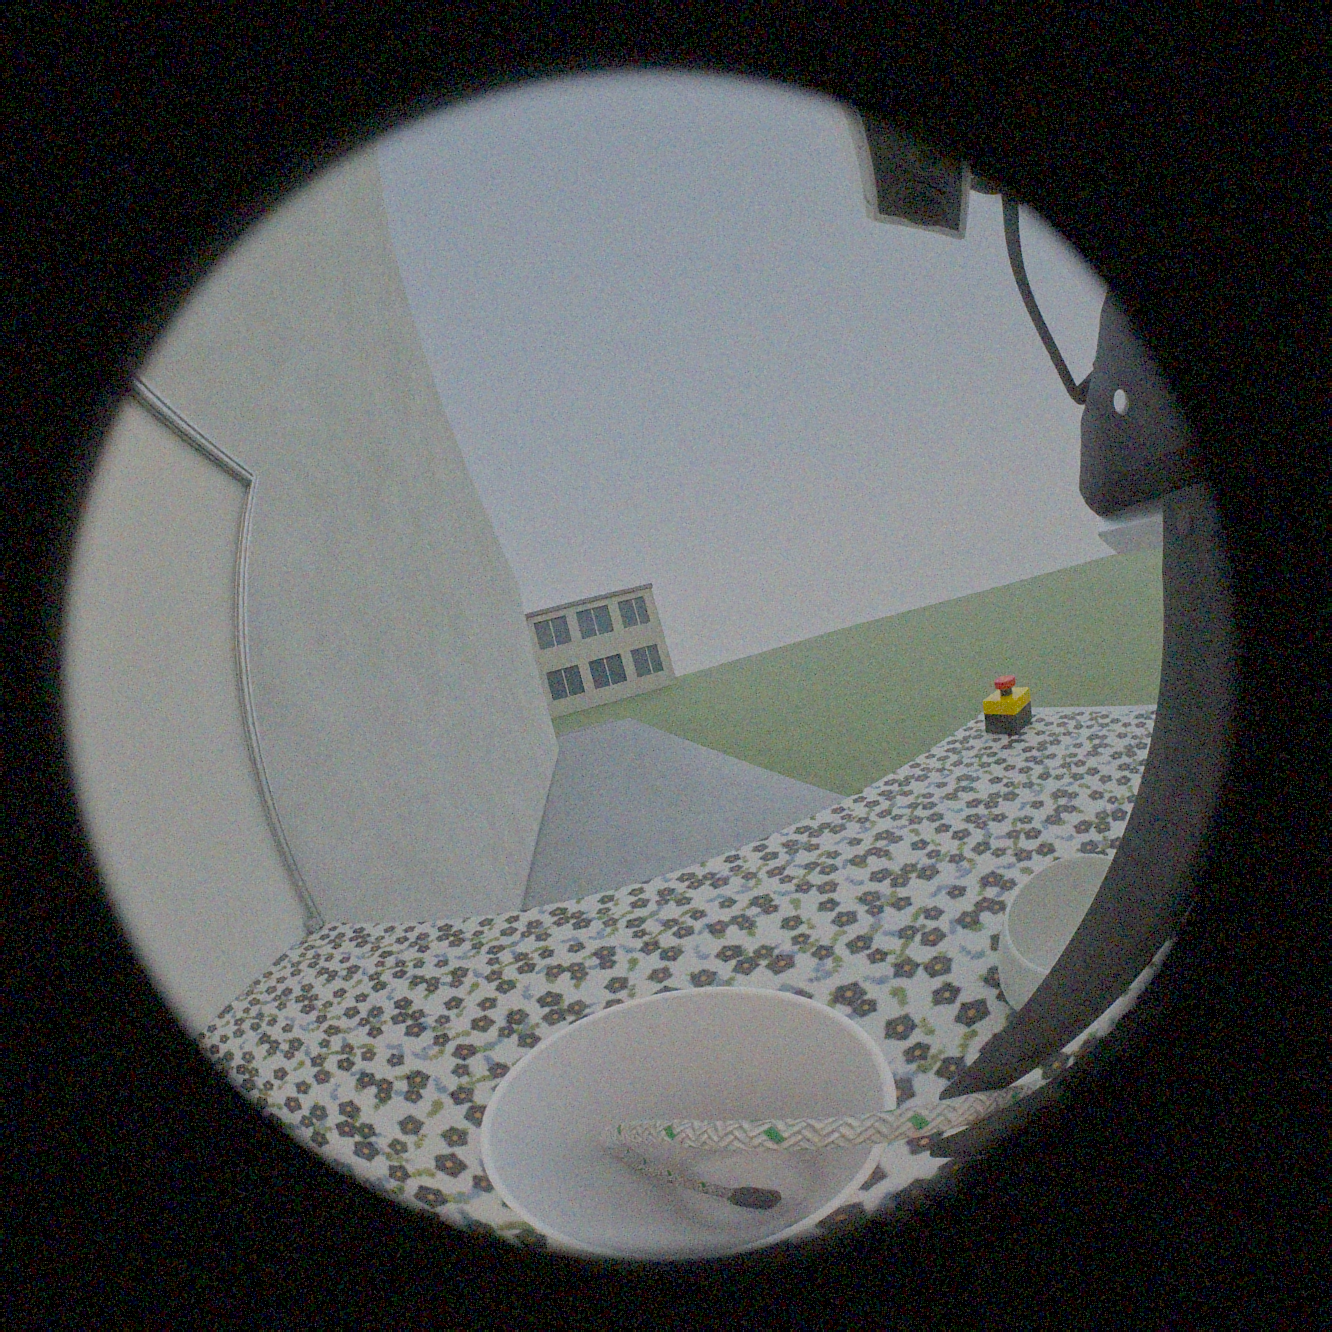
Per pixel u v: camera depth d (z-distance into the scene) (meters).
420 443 1.874
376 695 1.022
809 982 0.189
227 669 0.302
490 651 3.275
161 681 0.160
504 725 3.058
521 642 6.199
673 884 0.395
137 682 0.114
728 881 0.370
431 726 1.452
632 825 2.757
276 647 0.547
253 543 0.466
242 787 0.285
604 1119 0.056
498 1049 0.163
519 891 1.854
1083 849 0.131
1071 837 0.154
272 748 0.474
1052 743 0.299
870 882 0.275
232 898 0.183
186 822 0.155
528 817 2.847
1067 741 0.277
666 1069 0.073
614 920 0.344
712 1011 0.077
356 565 1.006
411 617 1.491
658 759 4.817
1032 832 0.200
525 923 0.360
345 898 0.532
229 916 0.161
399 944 0.307
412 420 1.699
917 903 0.216
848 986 0.169
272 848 0.305
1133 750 0.154
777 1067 0.065
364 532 1.083
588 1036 0.071
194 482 0.194
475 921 0.370
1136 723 0.176
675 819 2.662
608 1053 0.071
